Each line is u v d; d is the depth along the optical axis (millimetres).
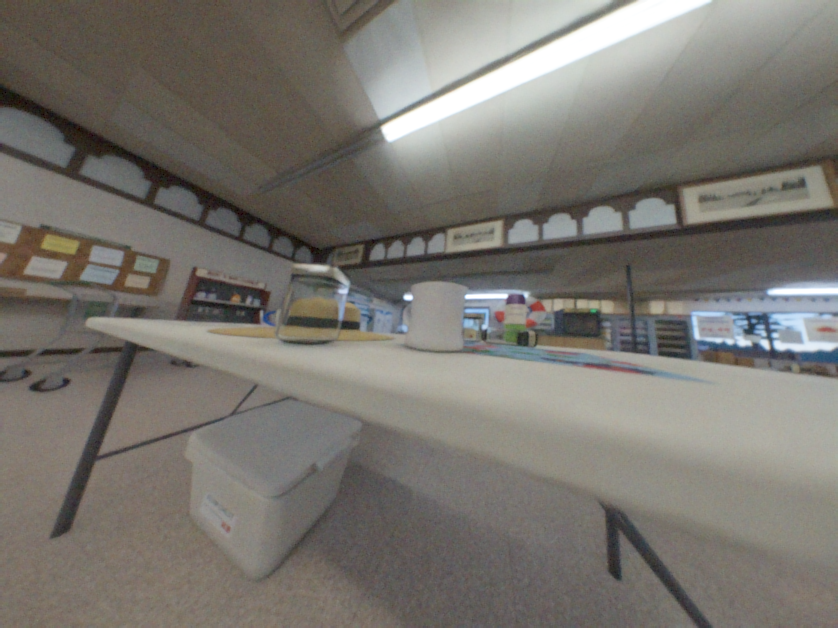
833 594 421
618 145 1889
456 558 441
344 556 430
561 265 3535
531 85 1488
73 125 2031
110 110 1887
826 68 1298
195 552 419
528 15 1165
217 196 3120
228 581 376
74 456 665
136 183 2424
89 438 463
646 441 55
